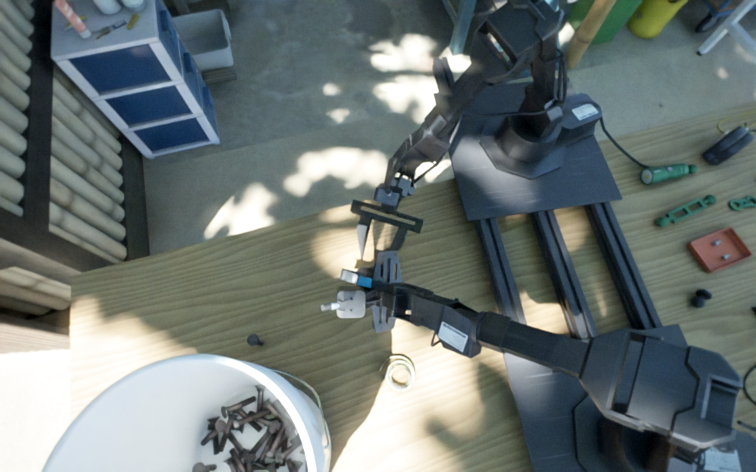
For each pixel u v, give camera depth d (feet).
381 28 7.513
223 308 2.789
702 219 3.105
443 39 7.421
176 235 5.823
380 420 2.523
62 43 4.452
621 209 3.131
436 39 7.418
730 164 3.307
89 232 4.438
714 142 3.392
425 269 2.918
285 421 2.389
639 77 7.118
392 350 2.691
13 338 4.194
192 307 2.789
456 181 3.044
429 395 2.584
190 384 1.913
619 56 7.305
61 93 4.636
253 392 2.559
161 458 2.056
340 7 7.721
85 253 4.228
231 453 2.342
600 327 2.768
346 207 3.109
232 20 7.549
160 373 1.580
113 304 2.791
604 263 2.953
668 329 2.617
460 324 1.812
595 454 2.302
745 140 3.073
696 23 7.665
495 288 2.813
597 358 1.457
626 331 1.466
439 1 7.820
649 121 6.737
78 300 2.799
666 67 7.219
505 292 2.721
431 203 3.132
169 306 2.790
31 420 4.852
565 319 2.771
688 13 7.770
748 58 7.329
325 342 2.707
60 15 4.623
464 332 1.799
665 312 2.815
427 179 6.243
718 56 7.340
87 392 2.567
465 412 2.547
